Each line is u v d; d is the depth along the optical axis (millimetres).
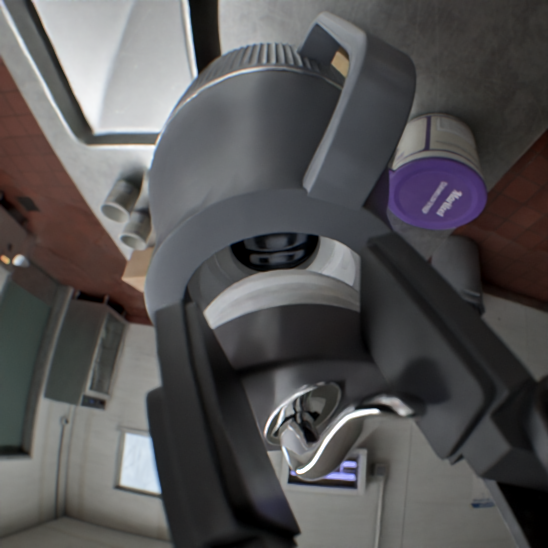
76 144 294
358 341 80
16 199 1199
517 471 50
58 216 1496
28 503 2028
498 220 1668
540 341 2439
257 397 79
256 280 84
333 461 77
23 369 2135
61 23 129
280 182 78
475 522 1940
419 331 51
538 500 55
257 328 72
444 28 226
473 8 199
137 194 458
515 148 378
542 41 219
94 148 314
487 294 2345
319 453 75
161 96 283
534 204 1493
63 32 141
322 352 72
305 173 79
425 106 332
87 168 376
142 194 475
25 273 1948
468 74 280
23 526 1883
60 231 1669
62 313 2586
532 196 1439
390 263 54
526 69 258
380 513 1734
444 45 247
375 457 1819
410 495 1839
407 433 1914
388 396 55
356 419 62
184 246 79
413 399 55
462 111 333
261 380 72
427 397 58
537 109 309
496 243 1882
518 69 261
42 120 245
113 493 3043
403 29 232
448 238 1858
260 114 91
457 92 306
